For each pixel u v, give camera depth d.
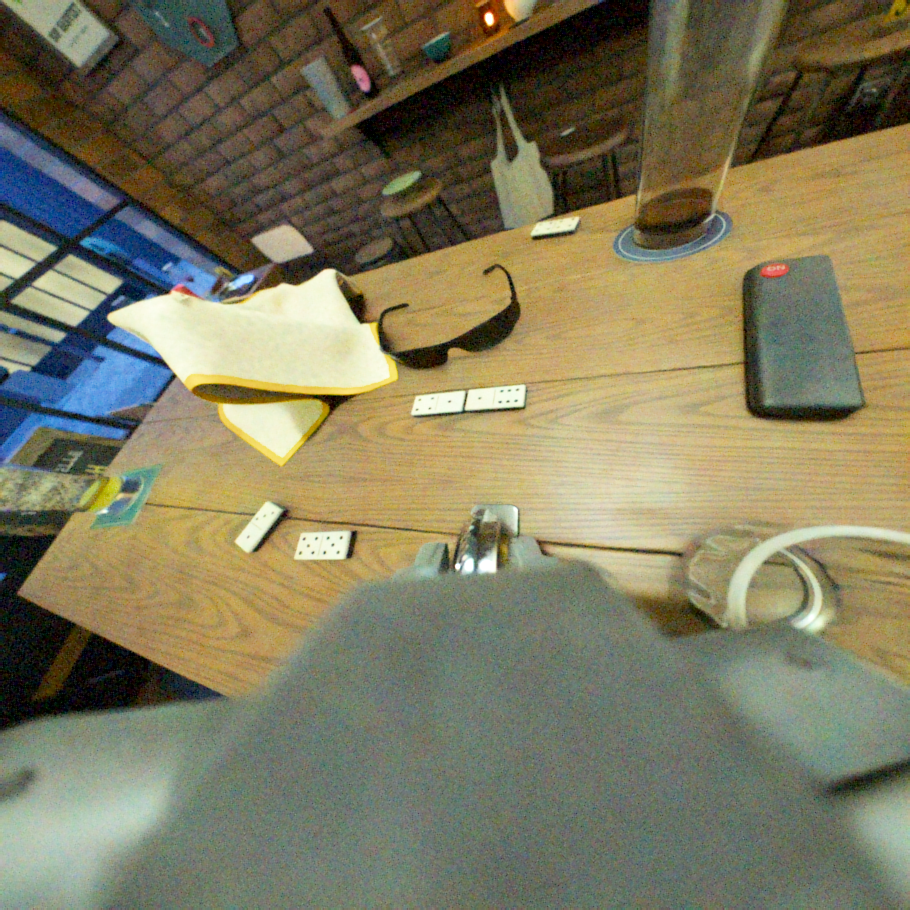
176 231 1.512
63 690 1.167
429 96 1.123
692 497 0.142
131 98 1.155
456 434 0.207
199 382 0.161
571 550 0.149
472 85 1.086
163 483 0.304
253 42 0.995
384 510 0.197
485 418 0.205
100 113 1.206
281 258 1.724
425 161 1.349
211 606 0.207
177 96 1.147
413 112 1.175
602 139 0.854
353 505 0.207
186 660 0.193
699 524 0.136
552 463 0.173
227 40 0.983
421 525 0.182
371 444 0.229
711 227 0.219
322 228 1.717
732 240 0.208
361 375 0.263
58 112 1.143
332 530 0.203
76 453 1.005
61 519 0.964
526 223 1.559
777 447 0.140
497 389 0.203
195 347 0.167
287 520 0.222
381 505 0.199
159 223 1.469
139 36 0.982
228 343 0.184
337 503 0.213
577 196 1.465
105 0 0.900
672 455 0.154
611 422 0.173
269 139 1.290
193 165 1.407
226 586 0.211
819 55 0.702
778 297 0.158
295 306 0.298
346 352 0.251
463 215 1.598
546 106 1.135
